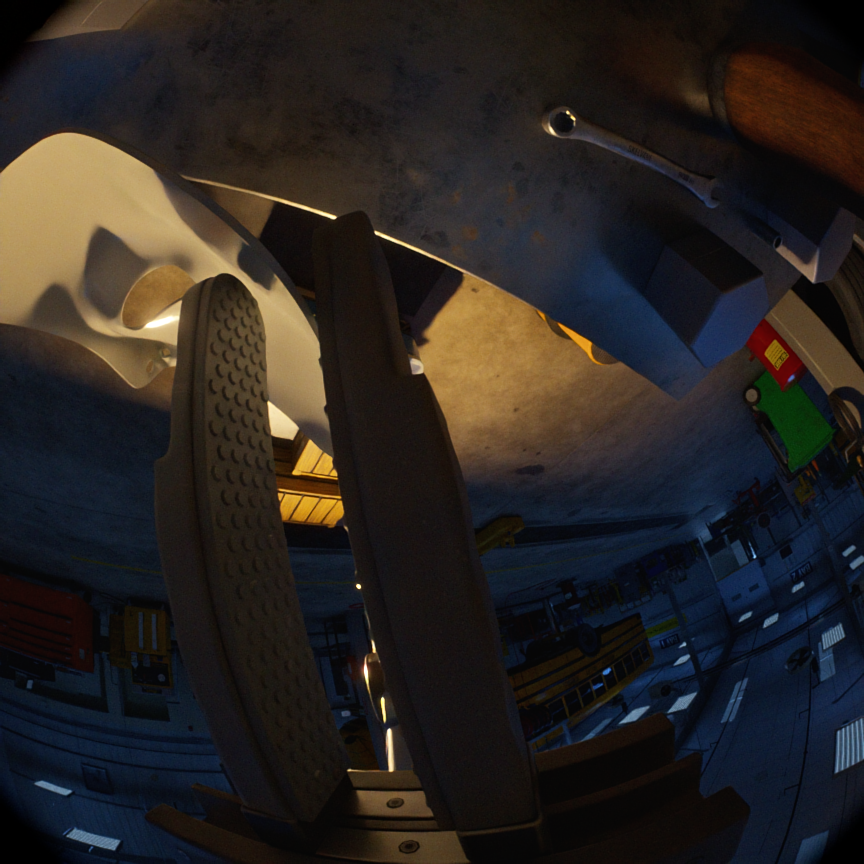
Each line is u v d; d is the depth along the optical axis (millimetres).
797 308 1150
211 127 126
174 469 53
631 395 2131
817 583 9220
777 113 85
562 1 92
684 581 15796
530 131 177
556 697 7532
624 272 292
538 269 276
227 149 142
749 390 2537
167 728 5802
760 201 223
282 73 115
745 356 2122
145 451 1436
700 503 6596
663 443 2960
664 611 16308
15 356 715
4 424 879
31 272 53
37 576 2318
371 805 51
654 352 403
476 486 2586
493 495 2795
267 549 64
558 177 209
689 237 259
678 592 15921
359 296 55
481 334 1457
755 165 187
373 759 5090
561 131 173
